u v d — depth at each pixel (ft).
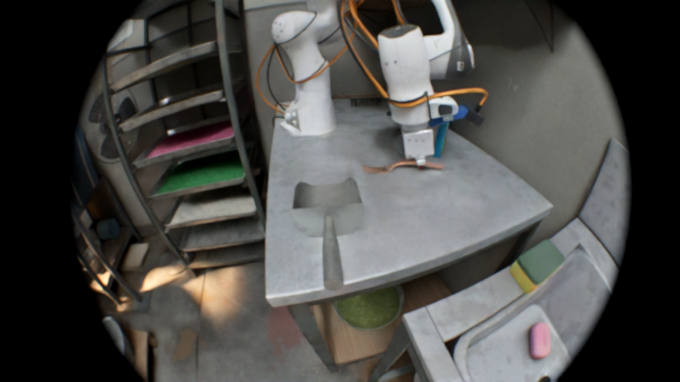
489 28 1.453
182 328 2.609
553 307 0.959
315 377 2.313
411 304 2.723
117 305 2.431
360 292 1.040
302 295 0.868
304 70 1.894
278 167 1.716
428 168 1.666
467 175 1.580
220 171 3.109
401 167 1.680
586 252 0.771
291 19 1.459
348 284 0.902
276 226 1.179
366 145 2.014
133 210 3.794
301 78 1.957
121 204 3.575
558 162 1.190
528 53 1.174
